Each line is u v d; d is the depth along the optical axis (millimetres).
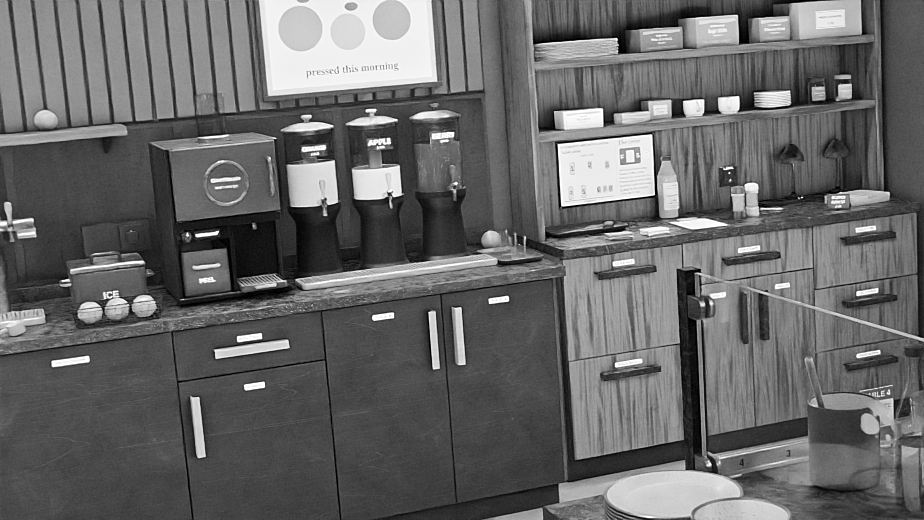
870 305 5462
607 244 5004
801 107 5483
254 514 4499
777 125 5737
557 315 4800
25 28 4675
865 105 5582
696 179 5641
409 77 5150
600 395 5102
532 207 5179
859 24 5551
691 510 2179
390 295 4534
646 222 5452
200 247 4790
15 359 4171
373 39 5083
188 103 4898
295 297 4522
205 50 4892
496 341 4709
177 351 4337
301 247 4813
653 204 5589
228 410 4420
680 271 2385
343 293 4531
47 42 4706
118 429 4308
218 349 4370
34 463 4233
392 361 4589
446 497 4726
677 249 5128
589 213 5496
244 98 4964
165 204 4519
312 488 4555
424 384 4640
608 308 5063
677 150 5592
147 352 4305
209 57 4901
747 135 5694
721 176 5670
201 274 4505
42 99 4735
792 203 5664
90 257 4443
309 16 4989
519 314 4725
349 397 4555
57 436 4246
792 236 5293
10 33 4661
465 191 4974
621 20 5427
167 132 4896
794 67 5726
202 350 4364
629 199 5538
